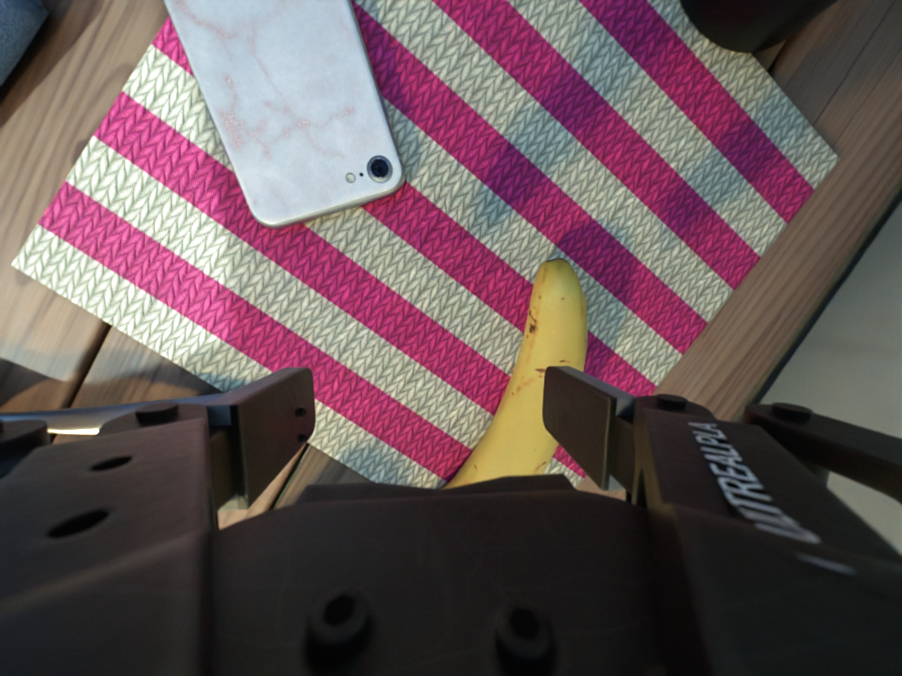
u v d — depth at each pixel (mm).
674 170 146
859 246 184
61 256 125
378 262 138
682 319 158
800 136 150
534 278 147
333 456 149
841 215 163
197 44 113
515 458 130
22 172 122
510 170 138
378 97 122
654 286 154
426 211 137
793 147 151
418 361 147
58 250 124
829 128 155
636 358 159
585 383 77
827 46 149
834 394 152
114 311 130
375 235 136
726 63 141
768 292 165
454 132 133
